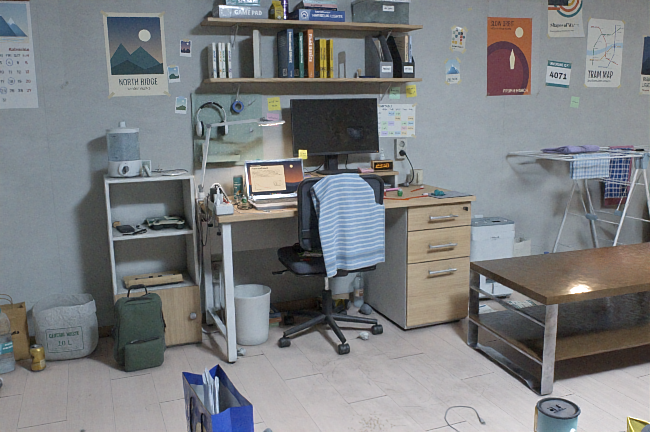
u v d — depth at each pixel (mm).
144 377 2790
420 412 2440
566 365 2843
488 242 3683
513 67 3991
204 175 3351
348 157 3656
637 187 4595
